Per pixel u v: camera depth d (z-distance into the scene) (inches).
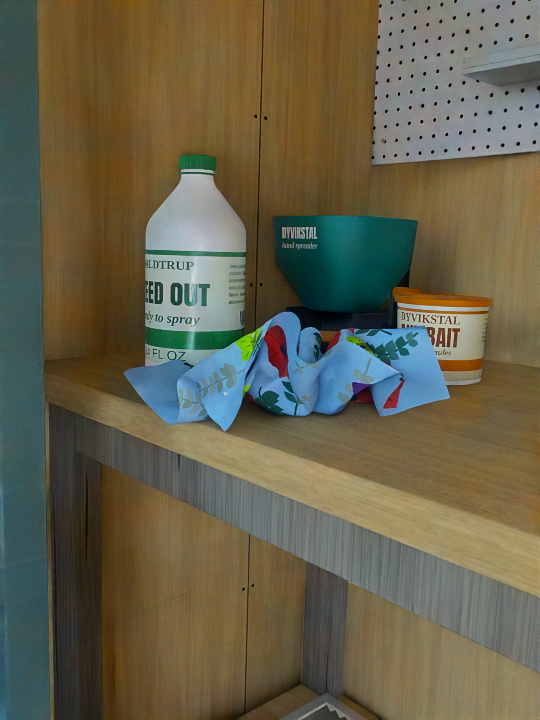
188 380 26.27
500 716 47.01
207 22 46.32
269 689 59.00
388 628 53.62
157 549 49.28
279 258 42.78
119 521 46.87
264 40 49.65
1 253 21.87
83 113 41.44
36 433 23.42
